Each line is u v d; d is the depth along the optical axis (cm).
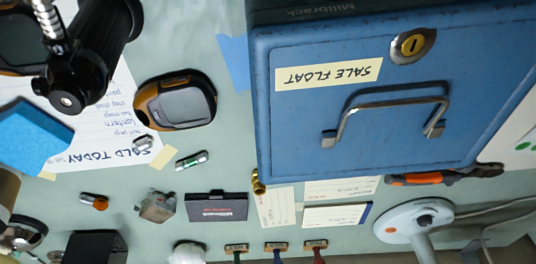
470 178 50.0
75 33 20.6
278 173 34.0
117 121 37.6
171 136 40.0
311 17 21.1
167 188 49.2
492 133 29.9
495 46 22.7
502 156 45.8
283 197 52.3
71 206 52.3
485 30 21.7
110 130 38.7
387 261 73.8
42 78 20.7
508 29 21.7
